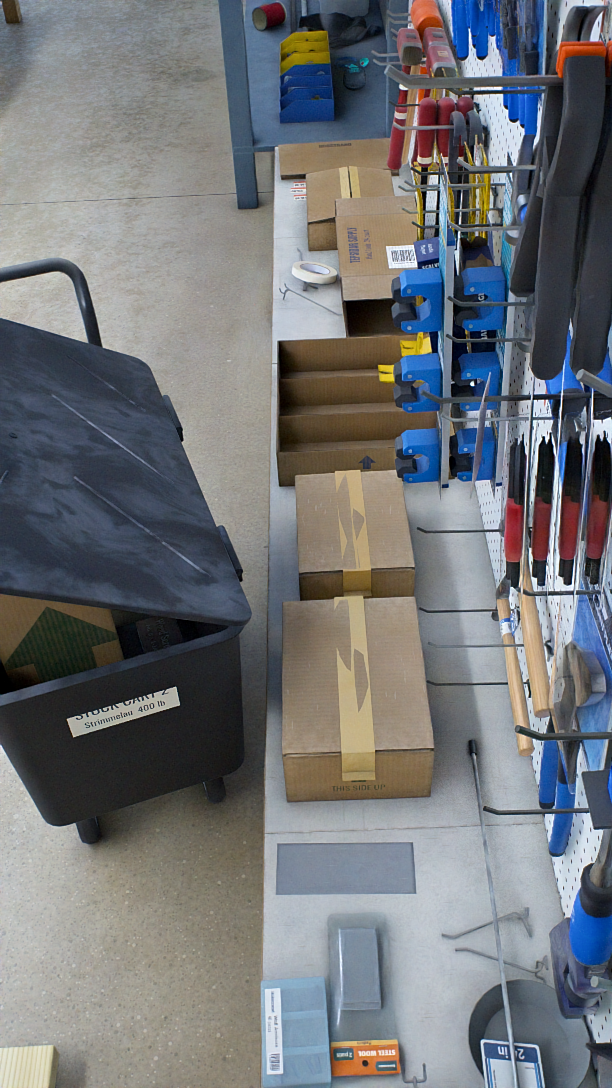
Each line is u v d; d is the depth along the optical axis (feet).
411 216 8.319
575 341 2.208
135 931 5.517
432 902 4.644
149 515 4.829
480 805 4.924
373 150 10.286
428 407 5.106
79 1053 5.074
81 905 5.637
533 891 4.662
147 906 5.617
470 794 5.038
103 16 16.735
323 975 4.426
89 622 4.811
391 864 4.786
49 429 4.980
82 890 5.701
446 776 5.117
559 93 2.030
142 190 12.016
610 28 3.344
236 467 8.291
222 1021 5.158
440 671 5.595
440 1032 4.235
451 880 4.717
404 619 5.316
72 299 10.295
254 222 11.321
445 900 4.648
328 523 5.907
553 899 4.630
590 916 2.175
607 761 3.752
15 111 13.943
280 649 5.754
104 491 4.797
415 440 5.309
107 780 5.154
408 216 8.321
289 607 5.409
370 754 4.747
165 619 6.091
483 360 4.987
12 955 5.448
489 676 5.557
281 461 6.599
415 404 5.091
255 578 7.384
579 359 2.223
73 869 5.795
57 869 5.799
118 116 13.661
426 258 4.869
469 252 5.009
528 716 4.866
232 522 7.822
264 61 12.909
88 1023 5.177
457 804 5.001
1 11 17.162
